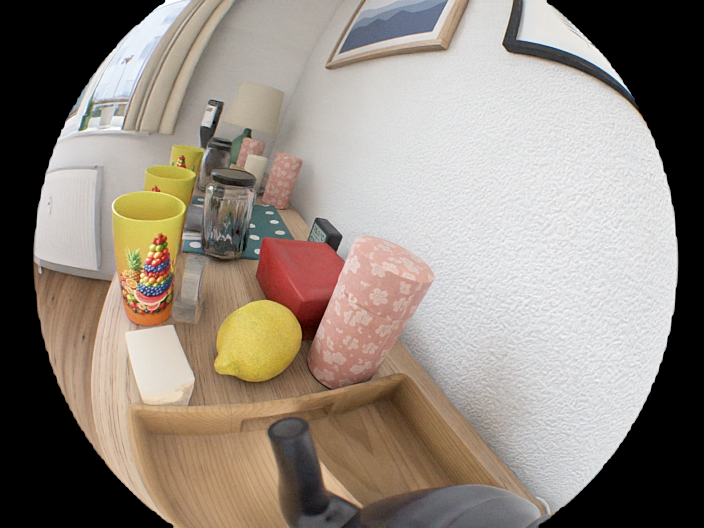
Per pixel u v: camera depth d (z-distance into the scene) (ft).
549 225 0.770
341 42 2.275
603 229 0.583
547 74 0.683
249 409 0.506
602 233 0.587
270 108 2.520
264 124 2.567
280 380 0.778
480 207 1.024
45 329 0.982
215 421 0.463
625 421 0.269
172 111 2.401
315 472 0.270
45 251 1.552
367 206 1.675
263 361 0.634
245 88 2.320
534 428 0.677
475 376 0.953
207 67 2.590
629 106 0.292
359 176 1.781
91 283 2.893
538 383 0.723
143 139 2.652
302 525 0.245
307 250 1.241
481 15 0.892
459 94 1.111
